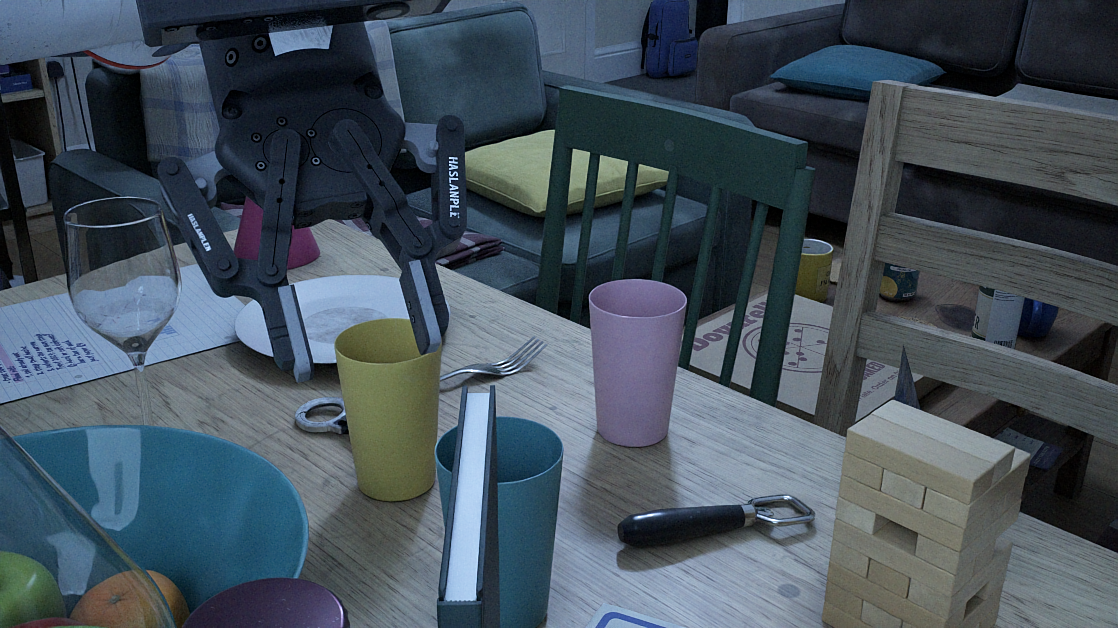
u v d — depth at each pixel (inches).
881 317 46.77
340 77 19.07
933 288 77.68
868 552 24.72
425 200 95.98
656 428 33.38
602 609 26.54
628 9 215.45
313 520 29.97
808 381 61.03
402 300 42.72
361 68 19.14
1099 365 79.12
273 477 24.96
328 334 40.05
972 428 61.11
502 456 26.44
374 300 42.88
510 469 26.54
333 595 8.69
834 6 152.11
